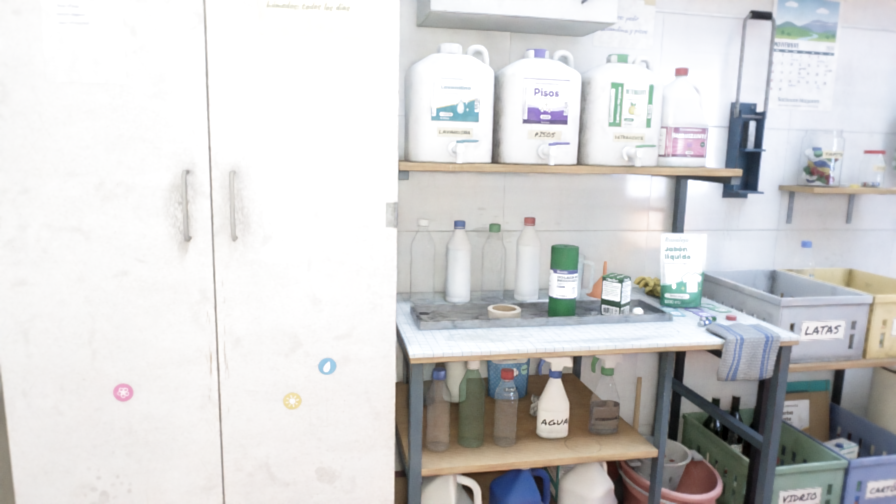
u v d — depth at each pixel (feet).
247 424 4.682
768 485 5.626
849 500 6.453
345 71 4.384
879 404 7.457
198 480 4.682
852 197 7.531
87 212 4.211
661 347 5.080
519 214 6.755
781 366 5.427
